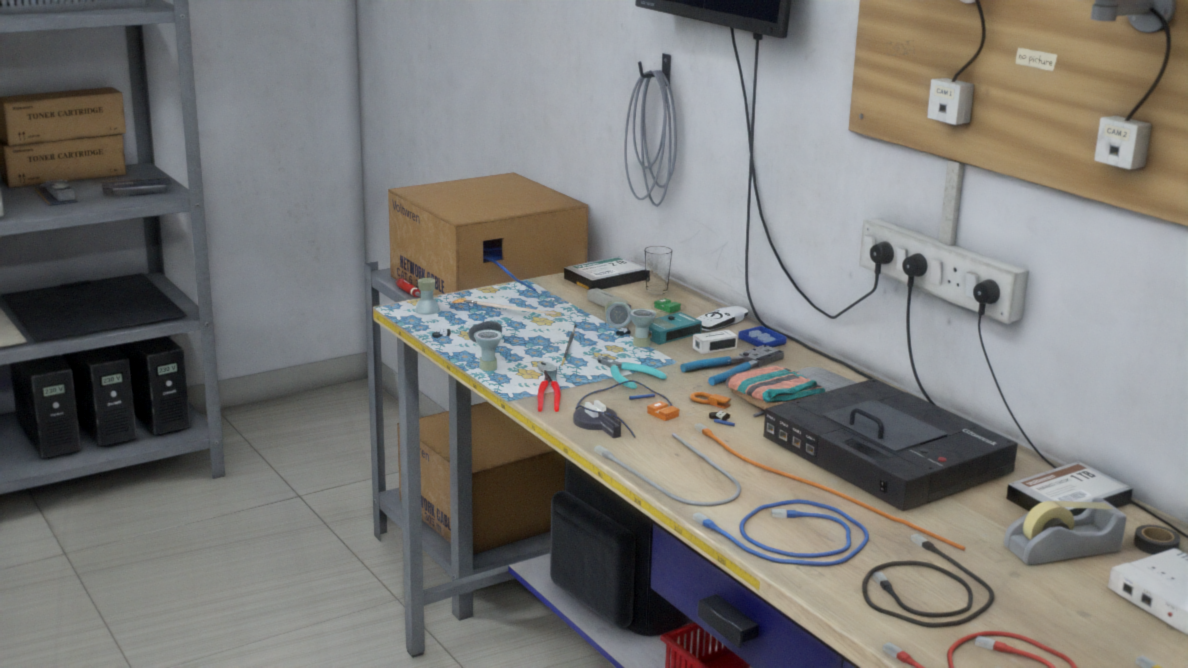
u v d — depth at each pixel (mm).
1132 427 2046
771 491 2057
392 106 4001
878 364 2480
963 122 2173
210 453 3787
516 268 3046
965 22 2154
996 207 2190
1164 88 1885
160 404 3743
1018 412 2225
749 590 1935
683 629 2695
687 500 2012
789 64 2540
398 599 3266
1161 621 1747
